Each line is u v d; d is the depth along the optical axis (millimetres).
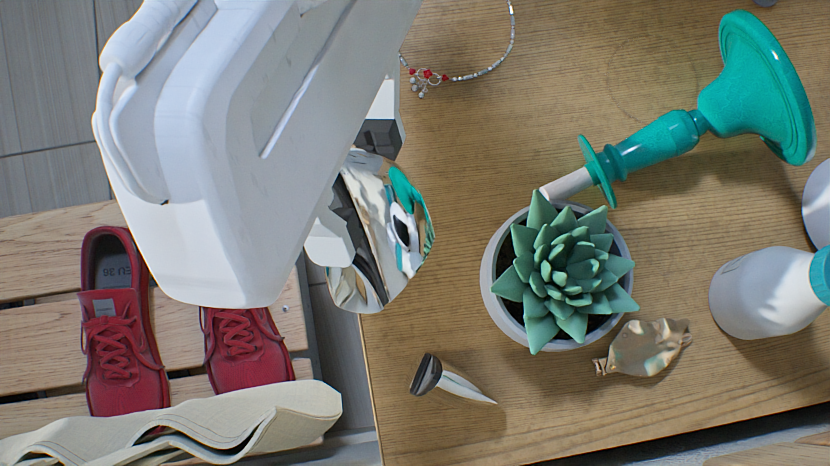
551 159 560
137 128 220
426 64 565
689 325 549
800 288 454
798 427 572
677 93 573
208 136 227
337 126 297
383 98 366
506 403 534
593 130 565
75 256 1024
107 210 1035
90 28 1534
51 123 1502
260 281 255
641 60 575
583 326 471
